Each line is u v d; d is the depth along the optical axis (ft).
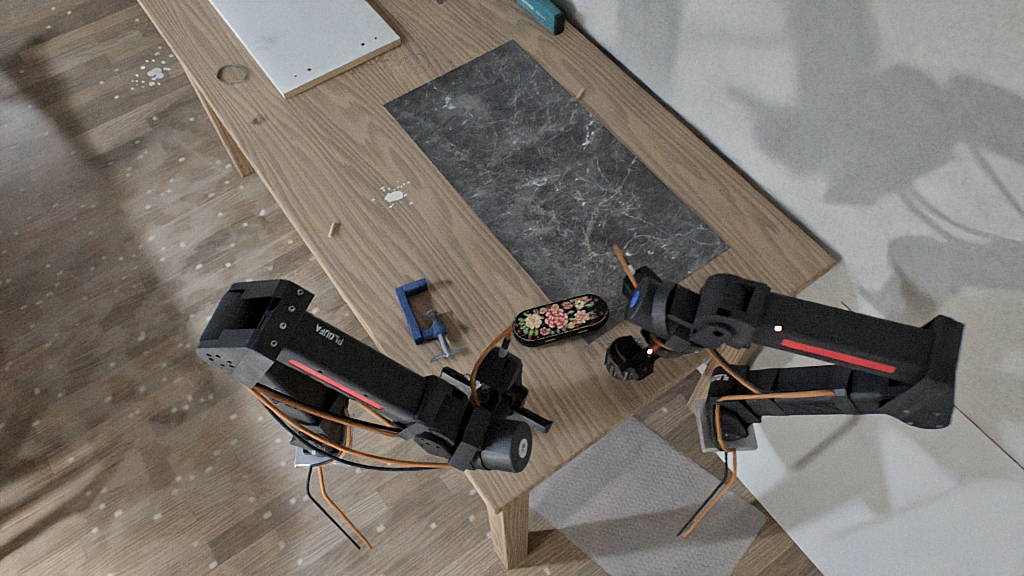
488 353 3.111
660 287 2.992
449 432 2.833
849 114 3.777
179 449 6.321
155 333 6.892
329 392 3.317
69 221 7.554
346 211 4.526
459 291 4.232
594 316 4.023
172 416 6.474
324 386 3.263
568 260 4.330
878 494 4.974
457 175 4.660
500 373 3.100
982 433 4.155
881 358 2.659
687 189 4.600
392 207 4.540
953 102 3.260
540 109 4.944
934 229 3.708
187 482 6.176
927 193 3.629
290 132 4.857
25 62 8.740
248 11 5.380
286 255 7.329
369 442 6.344
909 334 2.680
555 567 5.817
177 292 7.117
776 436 5.573
